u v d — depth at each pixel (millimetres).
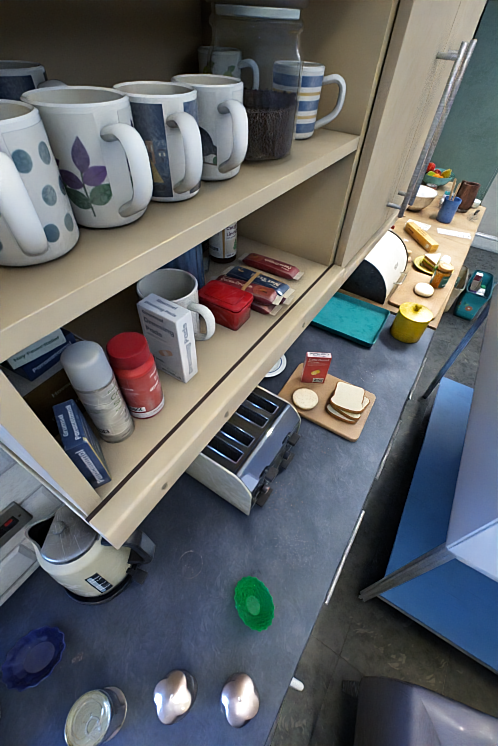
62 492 318
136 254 238
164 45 489
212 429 424
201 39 536
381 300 1557
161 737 616
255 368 469
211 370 460
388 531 1746
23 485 644
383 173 630
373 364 1296
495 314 1462
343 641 1432
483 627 1303
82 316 526
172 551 824
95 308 541
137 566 780
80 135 210
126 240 251
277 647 710
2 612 729
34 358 327
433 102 726
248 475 777
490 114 2491
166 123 253
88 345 303
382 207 752
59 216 212
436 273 1609
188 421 404
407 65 481
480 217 2316
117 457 367
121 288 236
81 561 608
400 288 1635
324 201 588
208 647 705
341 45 448
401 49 434
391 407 1158
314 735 1243
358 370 1271
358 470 993
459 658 1412
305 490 944
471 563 860
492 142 2577
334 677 1353
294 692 1318
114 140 213
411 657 1406
